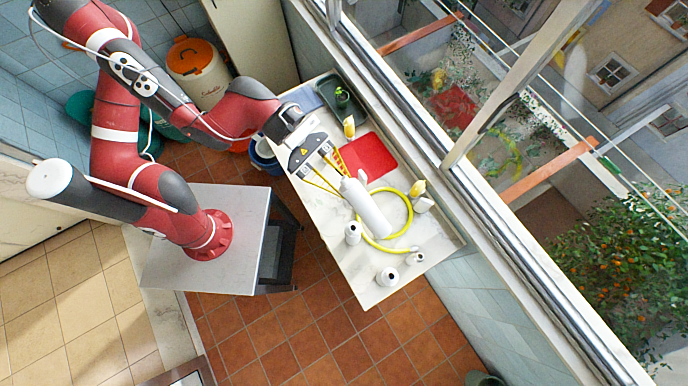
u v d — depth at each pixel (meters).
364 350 1.645
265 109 0.614
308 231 1.902
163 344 1.677
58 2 0.535
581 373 0.784
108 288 1.797
